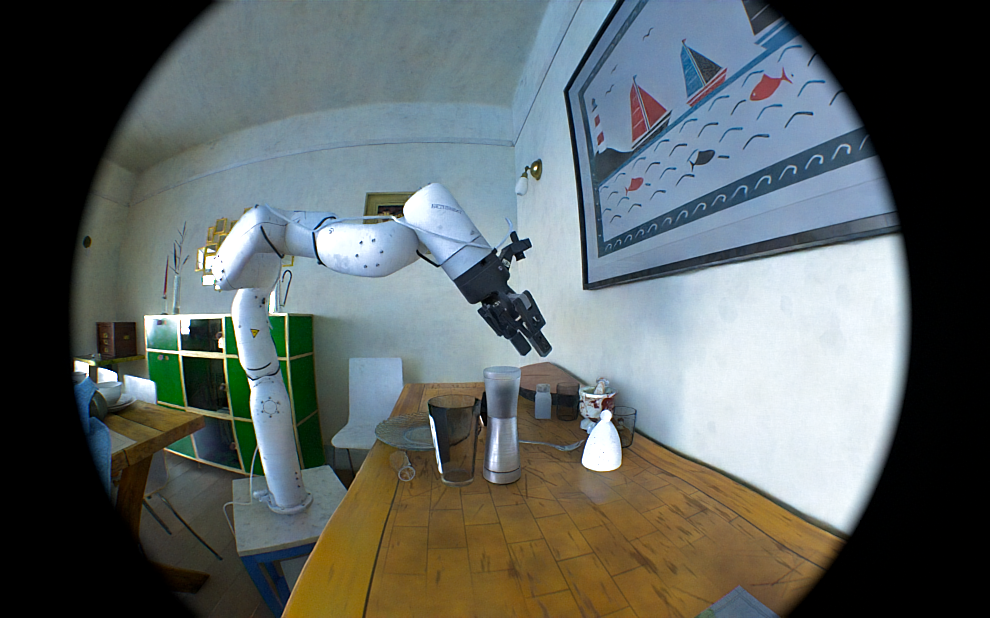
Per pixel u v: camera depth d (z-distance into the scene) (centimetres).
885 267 11.5
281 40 92.1
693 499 32.2
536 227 156.4
